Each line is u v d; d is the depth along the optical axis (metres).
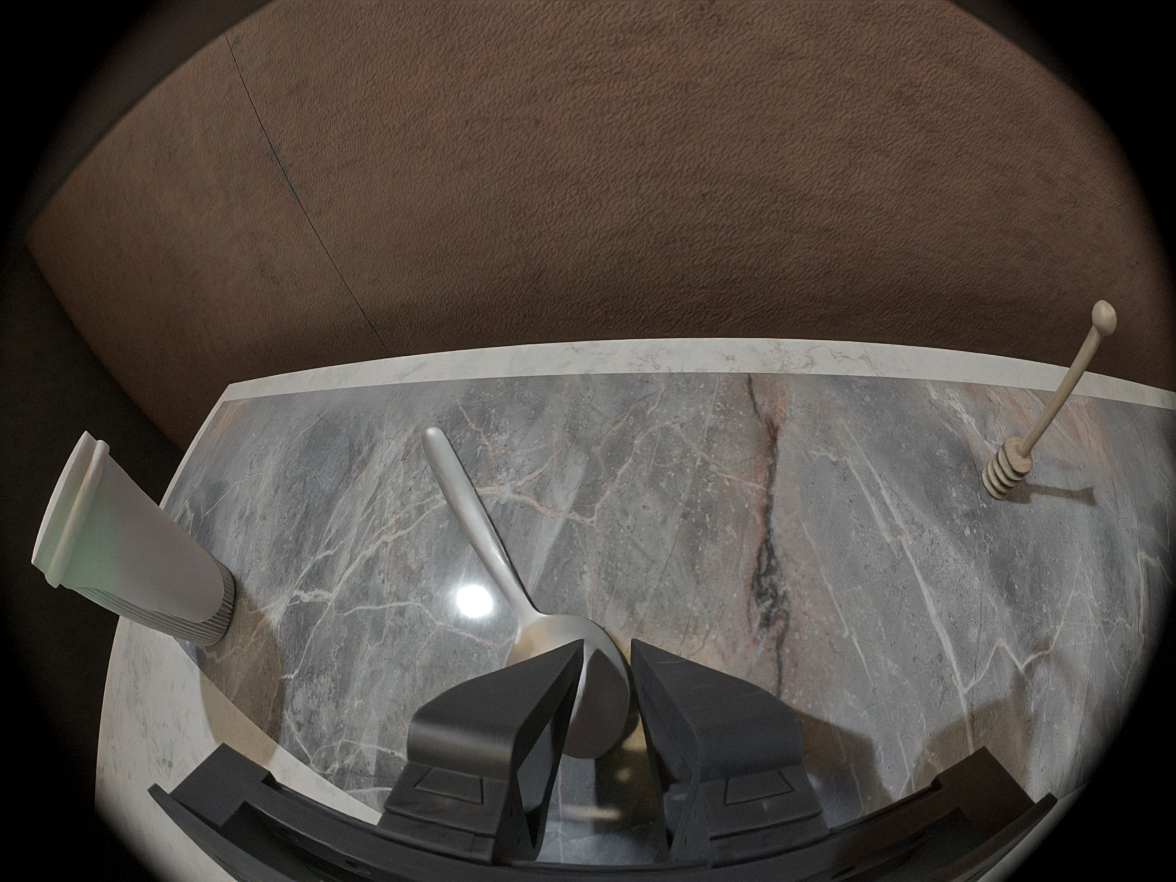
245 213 0.235
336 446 0.236
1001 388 0.150
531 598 0.153
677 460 0.177
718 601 0.136
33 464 0.294
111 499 0.096
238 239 0.258
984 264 0.167
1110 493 0.080
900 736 0.083
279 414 0.281
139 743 0.100
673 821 0.063
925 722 0.081
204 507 0.237
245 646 0.155
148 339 0.410
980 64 0.065
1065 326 0.156
